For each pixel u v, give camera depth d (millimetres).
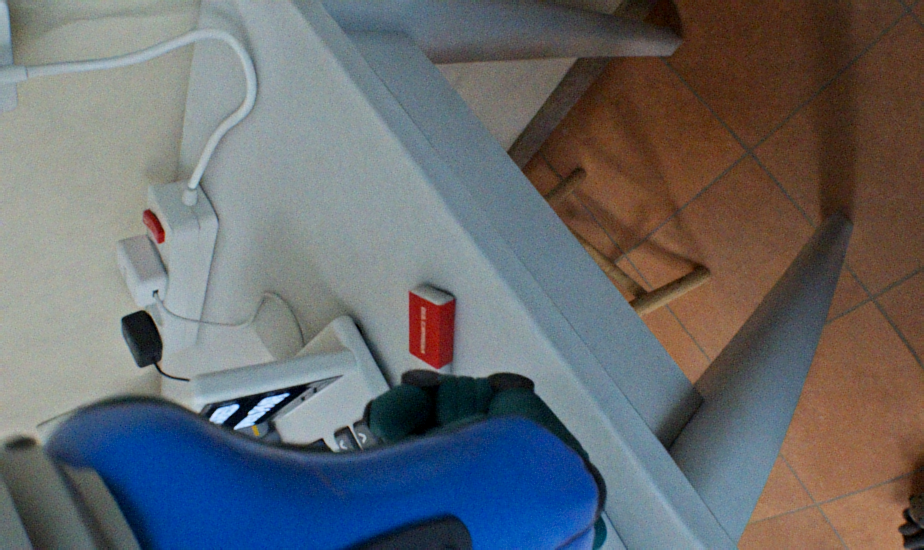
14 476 53
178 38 301
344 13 340
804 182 745
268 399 293
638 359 304
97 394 804
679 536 200
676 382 310
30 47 312
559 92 889
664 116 867
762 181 789
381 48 361
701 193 865
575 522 104
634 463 206
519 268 236
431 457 94
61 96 359
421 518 83
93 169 438
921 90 596
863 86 648
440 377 165
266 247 384
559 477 104
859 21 624
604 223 1015
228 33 303
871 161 671
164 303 496
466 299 246
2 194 391
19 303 512
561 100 923
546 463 104
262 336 446
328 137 284
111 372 774
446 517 84
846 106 672
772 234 803
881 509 786
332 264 324
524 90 829
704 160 844
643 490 207
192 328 567
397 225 265
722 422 284
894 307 702
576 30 559
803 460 869
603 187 992
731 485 259
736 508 252
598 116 952
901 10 580
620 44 664
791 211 772
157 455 66
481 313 241
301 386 292
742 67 755
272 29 290
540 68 797
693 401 308
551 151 1047
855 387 774
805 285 467
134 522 60
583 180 1017
